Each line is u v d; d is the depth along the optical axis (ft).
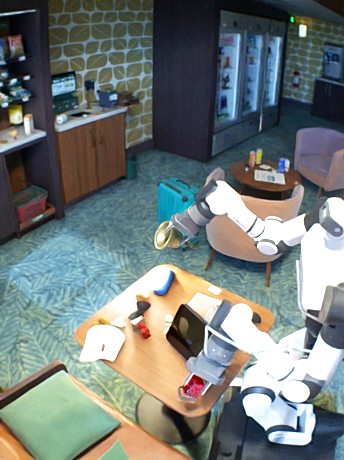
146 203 12.361
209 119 14.455
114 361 4.099
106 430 3.980
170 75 14.521
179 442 5.346
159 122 16.025
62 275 9.077
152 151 16.553
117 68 13.282
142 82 14.758
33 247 10.059
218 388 3.796
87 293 8.554
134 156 13.882
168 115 15.549
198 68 13.582
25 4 7.360
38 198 10.495
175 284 5.321
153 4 13.263
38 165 10.738
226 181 13.994
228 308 3.156
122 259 9.732
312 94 25.468
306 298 2.994
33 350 6.950
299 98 26.307
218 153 16.554
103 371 6.651
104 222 11.287
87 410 4.064
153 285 5.292
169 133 15.964
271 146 17.786
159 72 14.776
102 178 12.497
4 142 8.981
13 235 10.342
